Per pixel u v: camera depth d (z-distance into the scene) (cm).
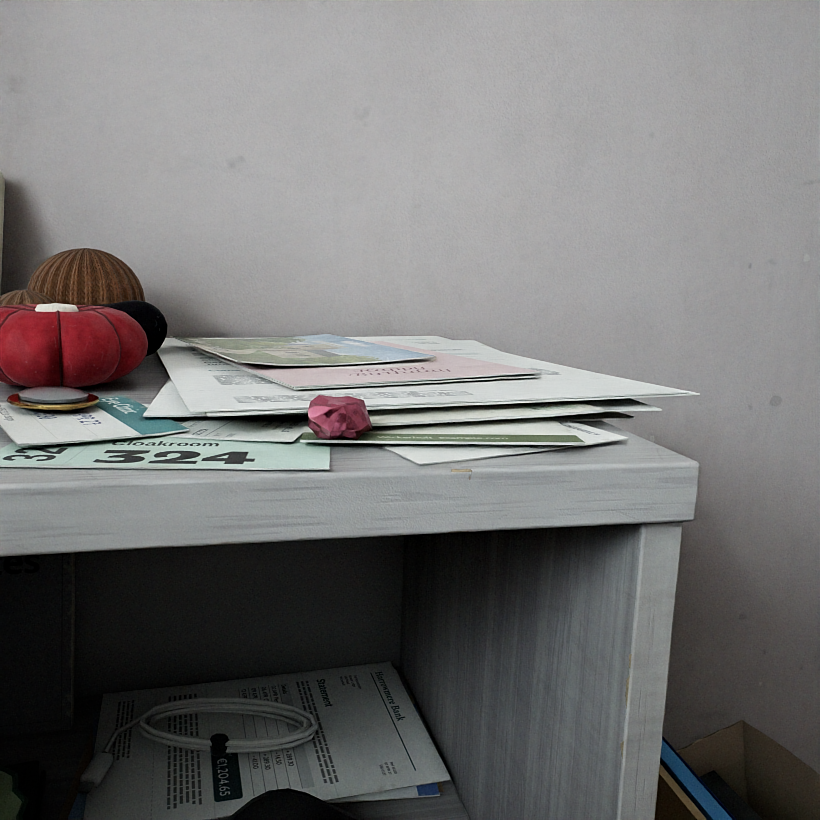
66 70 54.3
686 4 63.8
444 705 52.7
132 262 57.5
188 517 24.1
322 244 60.5
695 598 74.8
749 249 69.2
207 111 56.8
